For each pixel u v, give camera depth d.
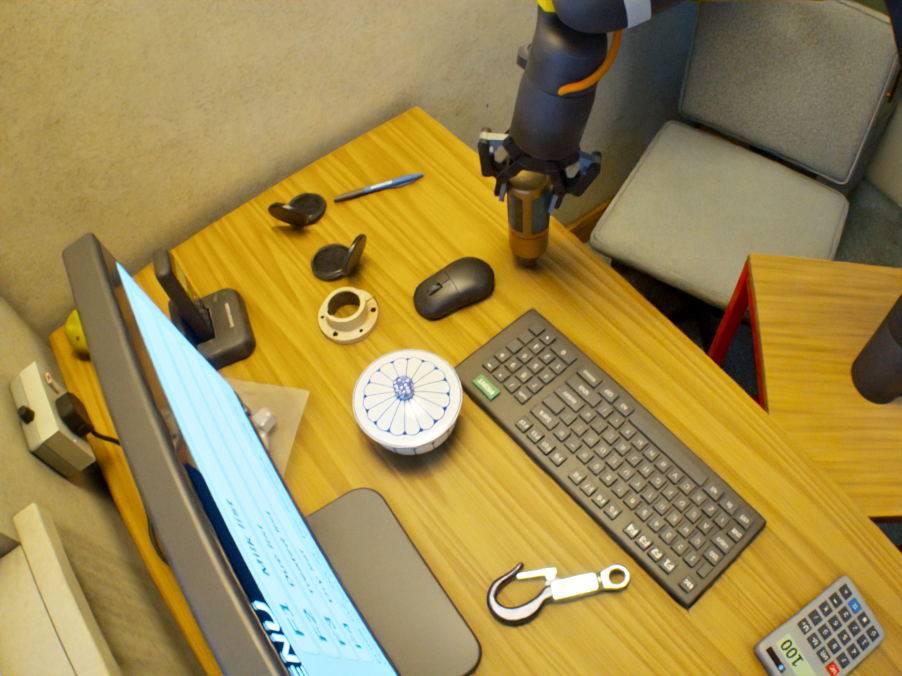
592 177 0.743
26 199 0.798
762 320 0.993
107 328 0.420
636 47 1.432
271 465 0.656
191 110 0.891
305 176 1.071
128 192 0.913
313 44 0.944
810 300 1.004
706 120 1.438
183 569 0.338
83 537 0.665
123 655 0.557
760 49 1.221
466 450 0.811
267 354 0.901
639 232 1.314
